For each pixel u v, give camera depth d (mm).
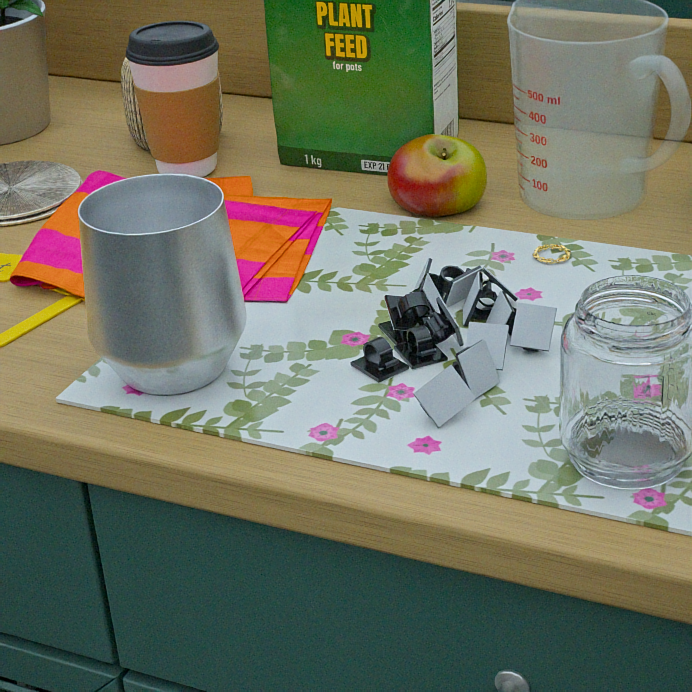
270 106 1168
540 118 919
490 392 764
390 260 907
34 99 1126
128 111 1084
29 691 911
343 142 1029
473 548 674
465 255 907
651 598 644
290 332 833
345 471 714
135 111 1077
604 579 650
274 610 776
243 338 830
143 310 737
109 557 812
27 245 964
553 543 656
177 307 738
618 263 885
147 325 741
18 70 1102
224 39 1172
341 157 1036
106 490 785
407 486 700
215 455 733
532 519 671
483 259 900
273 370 797
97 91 1224
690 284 856
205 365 764
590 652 696
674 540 652
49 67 1262
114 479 755
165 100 1001
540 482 691
